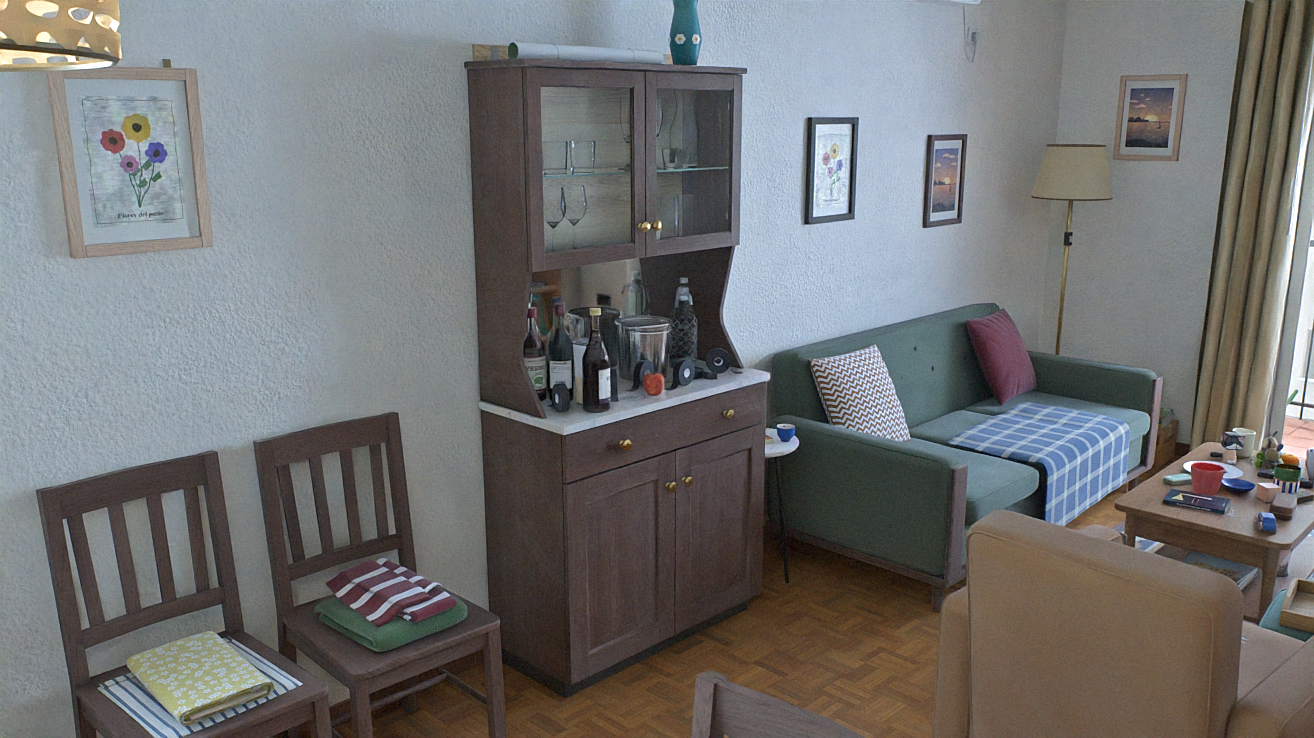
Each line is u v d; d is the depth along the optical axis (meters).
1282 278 4.954
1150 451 4.949
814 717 1.493
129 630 2.562
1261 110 4.869
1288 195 4.856
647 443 3.279
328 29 2.772
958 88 4.993
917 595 3.978
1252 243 5.024
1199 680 2.104
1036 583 2.315
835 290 4.561
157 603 2.702
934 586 3.815
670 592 3.473
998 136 5.332
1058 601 2.283
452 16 3.025
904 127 4.728
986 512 3.827
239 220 2.689
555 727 3.126
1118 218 5.618
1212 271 5.234
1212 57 5.177
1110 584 2.188
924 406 4.814
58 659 2.554
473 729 3.117
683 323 3.657
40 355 2.417
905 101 4.700
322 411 2.940
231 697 2.357
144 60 2.470
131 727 2.309
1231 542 3.508
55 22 0.442
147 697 2.416
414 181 3.026
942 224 5.047
